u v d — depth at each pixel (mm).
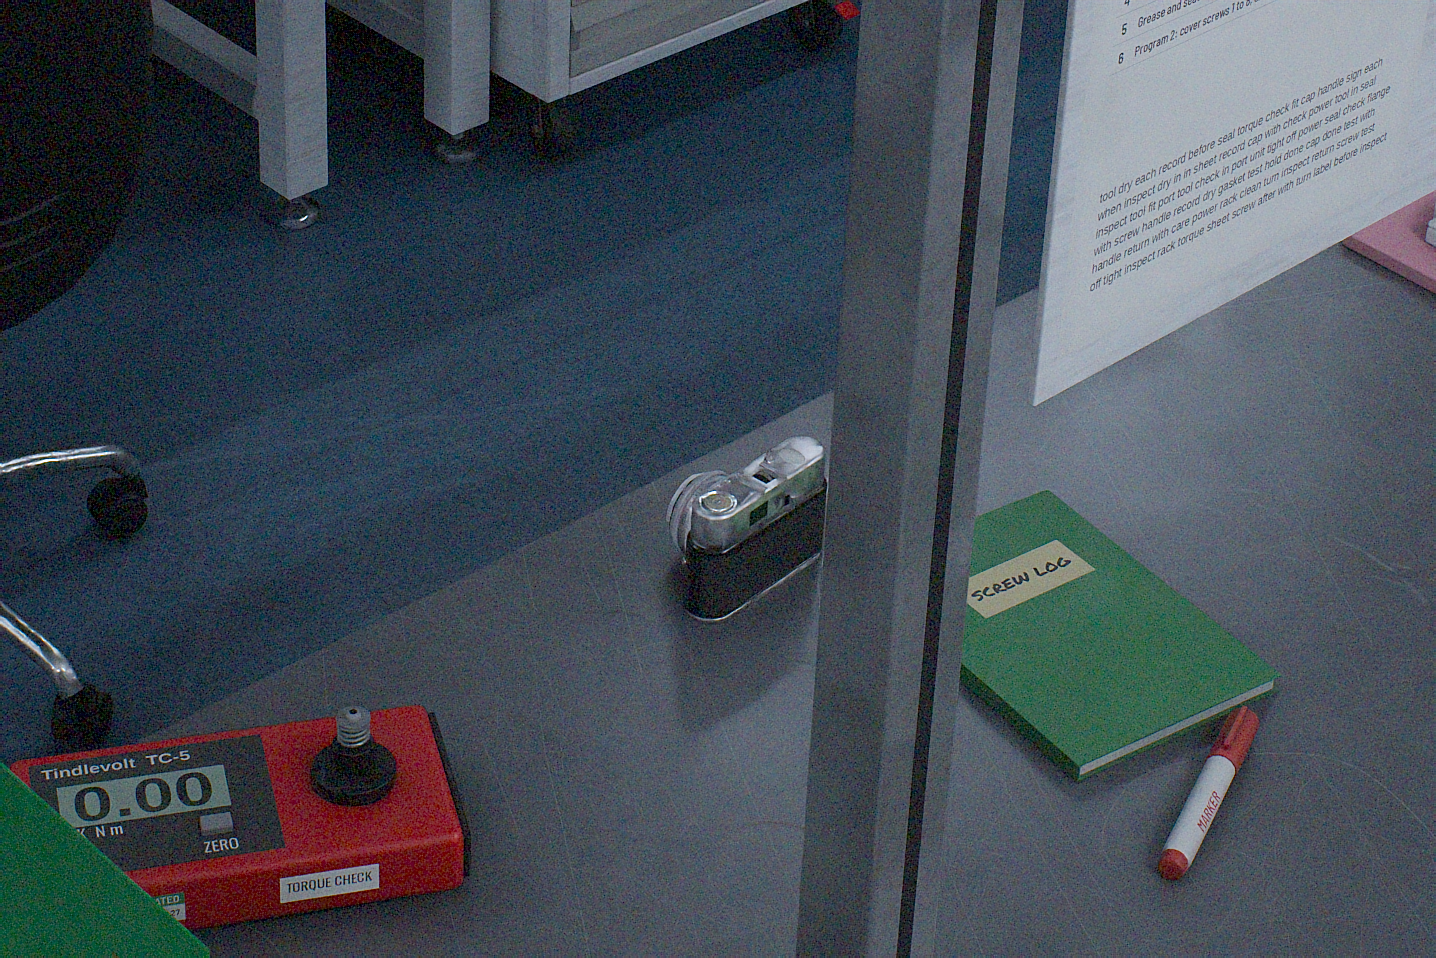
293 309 3731
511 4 3965
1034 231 3962
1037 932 1664
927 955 1275
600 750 1773
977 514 1983
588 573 1913
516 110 4171
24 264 2751
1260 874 1710
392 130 4111
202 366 3619
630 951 1638
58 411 3529
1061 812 1746
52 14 2643
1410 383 2134
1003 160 1107
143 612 3228
